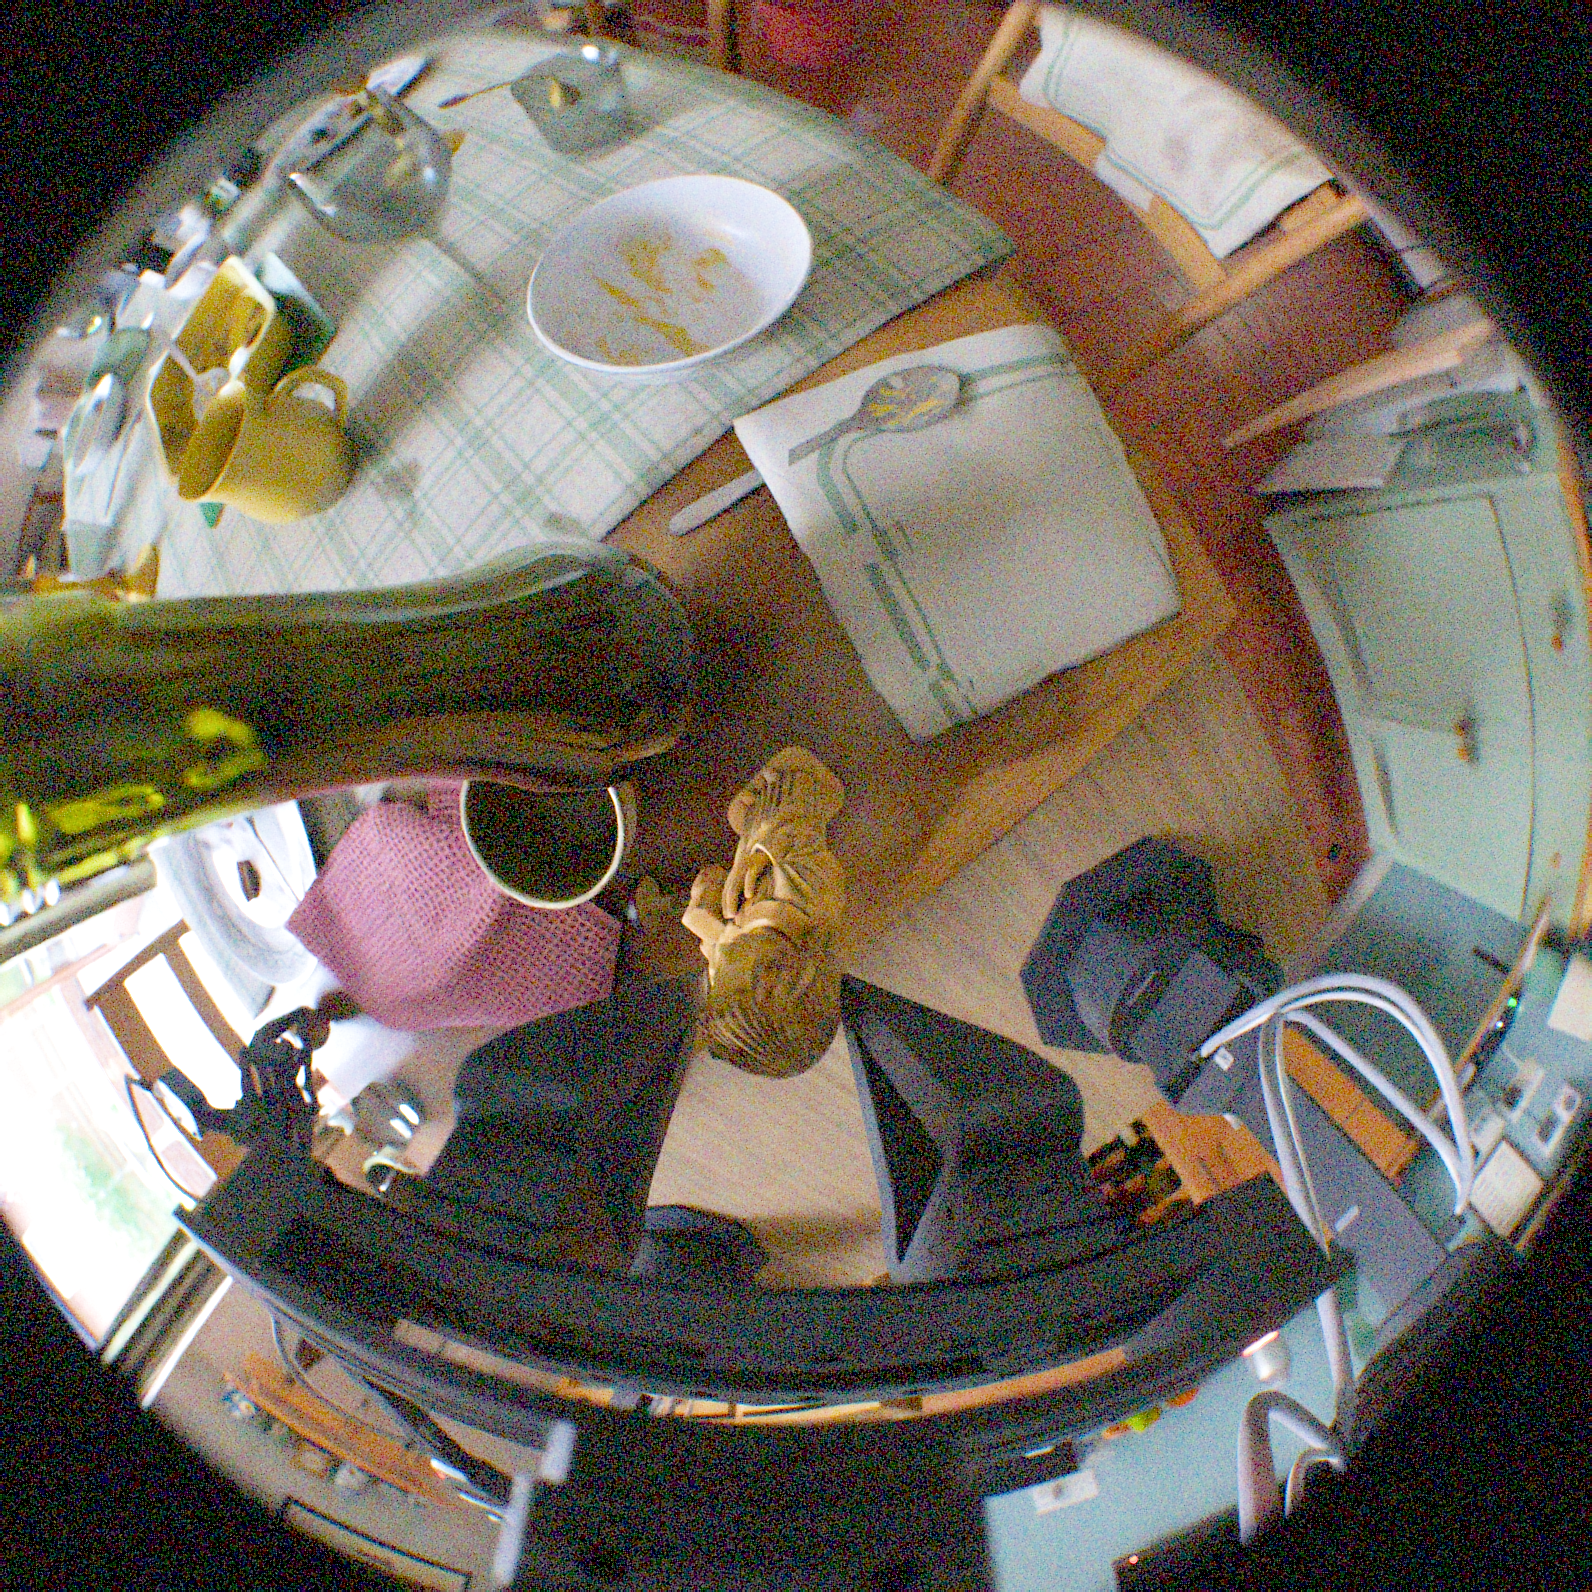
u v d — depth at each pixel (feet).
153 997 4.819
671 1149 1.554
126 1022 1.078
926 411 0.827
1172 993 1.053
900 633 0.925
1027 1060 0.237
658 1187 1.609
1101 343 2.732
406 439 0.863
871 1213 1.612
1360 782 3.312
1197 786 1.236
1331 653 2.996
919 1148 0.295
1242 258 2.210
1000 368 0.789
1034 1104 0.200
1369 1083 2.127
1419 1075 1.704
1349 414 2.070
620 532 0.922
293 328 0.720
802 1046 0.348
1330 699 3.195
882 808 1.017
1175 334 1.052
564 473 0.890
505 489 0.894
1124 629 0.896
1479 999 1.477
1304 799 3.403
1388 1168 1.076
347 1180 4.018
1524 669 0.929
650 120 0.627
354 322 0.779
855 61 1.919
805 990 0.361
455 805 1.022
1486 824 1.638
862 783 1.009
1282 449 2.742
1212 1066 0.836
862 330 0.805
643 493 0.894
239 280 0.593
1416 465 1.341
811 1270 1.724
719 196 0.611
